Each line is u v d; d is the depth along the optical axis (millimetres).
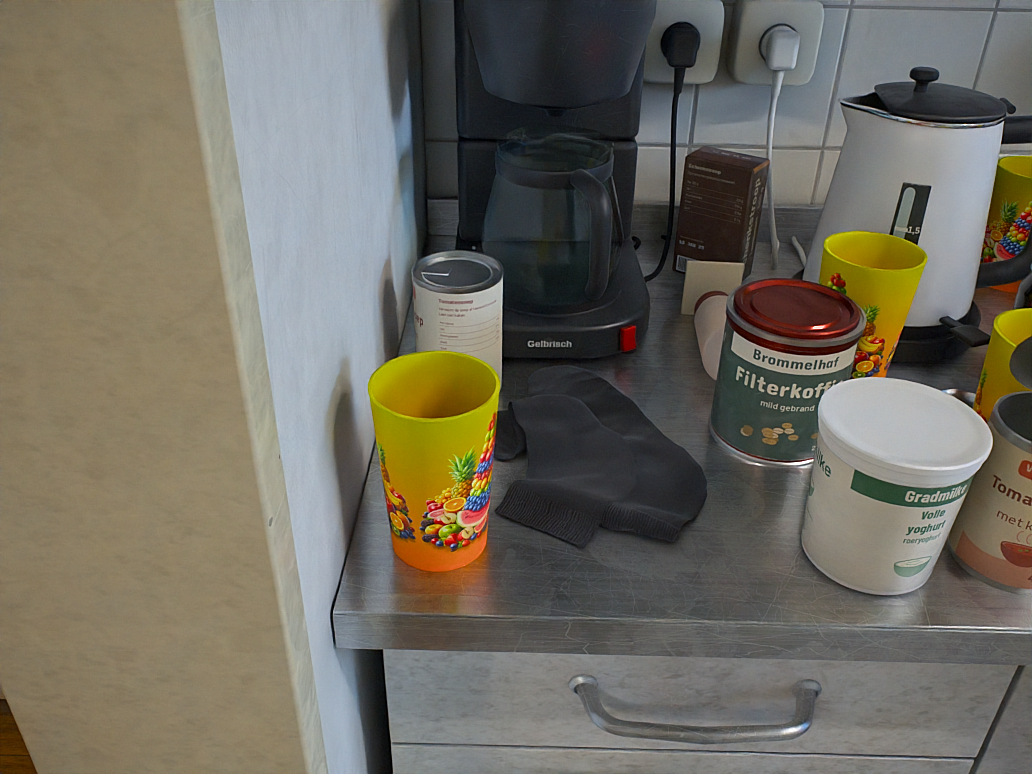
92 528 376
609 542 617
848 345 644
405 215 874
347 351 596
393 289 804
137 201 300
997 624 555
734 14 932
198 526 375
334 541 567
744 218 915
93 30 272
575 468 683
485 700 659
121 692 431
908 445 533
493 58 710
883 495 532
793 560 605
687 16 903
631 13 682
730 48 946
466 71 854
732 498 659
